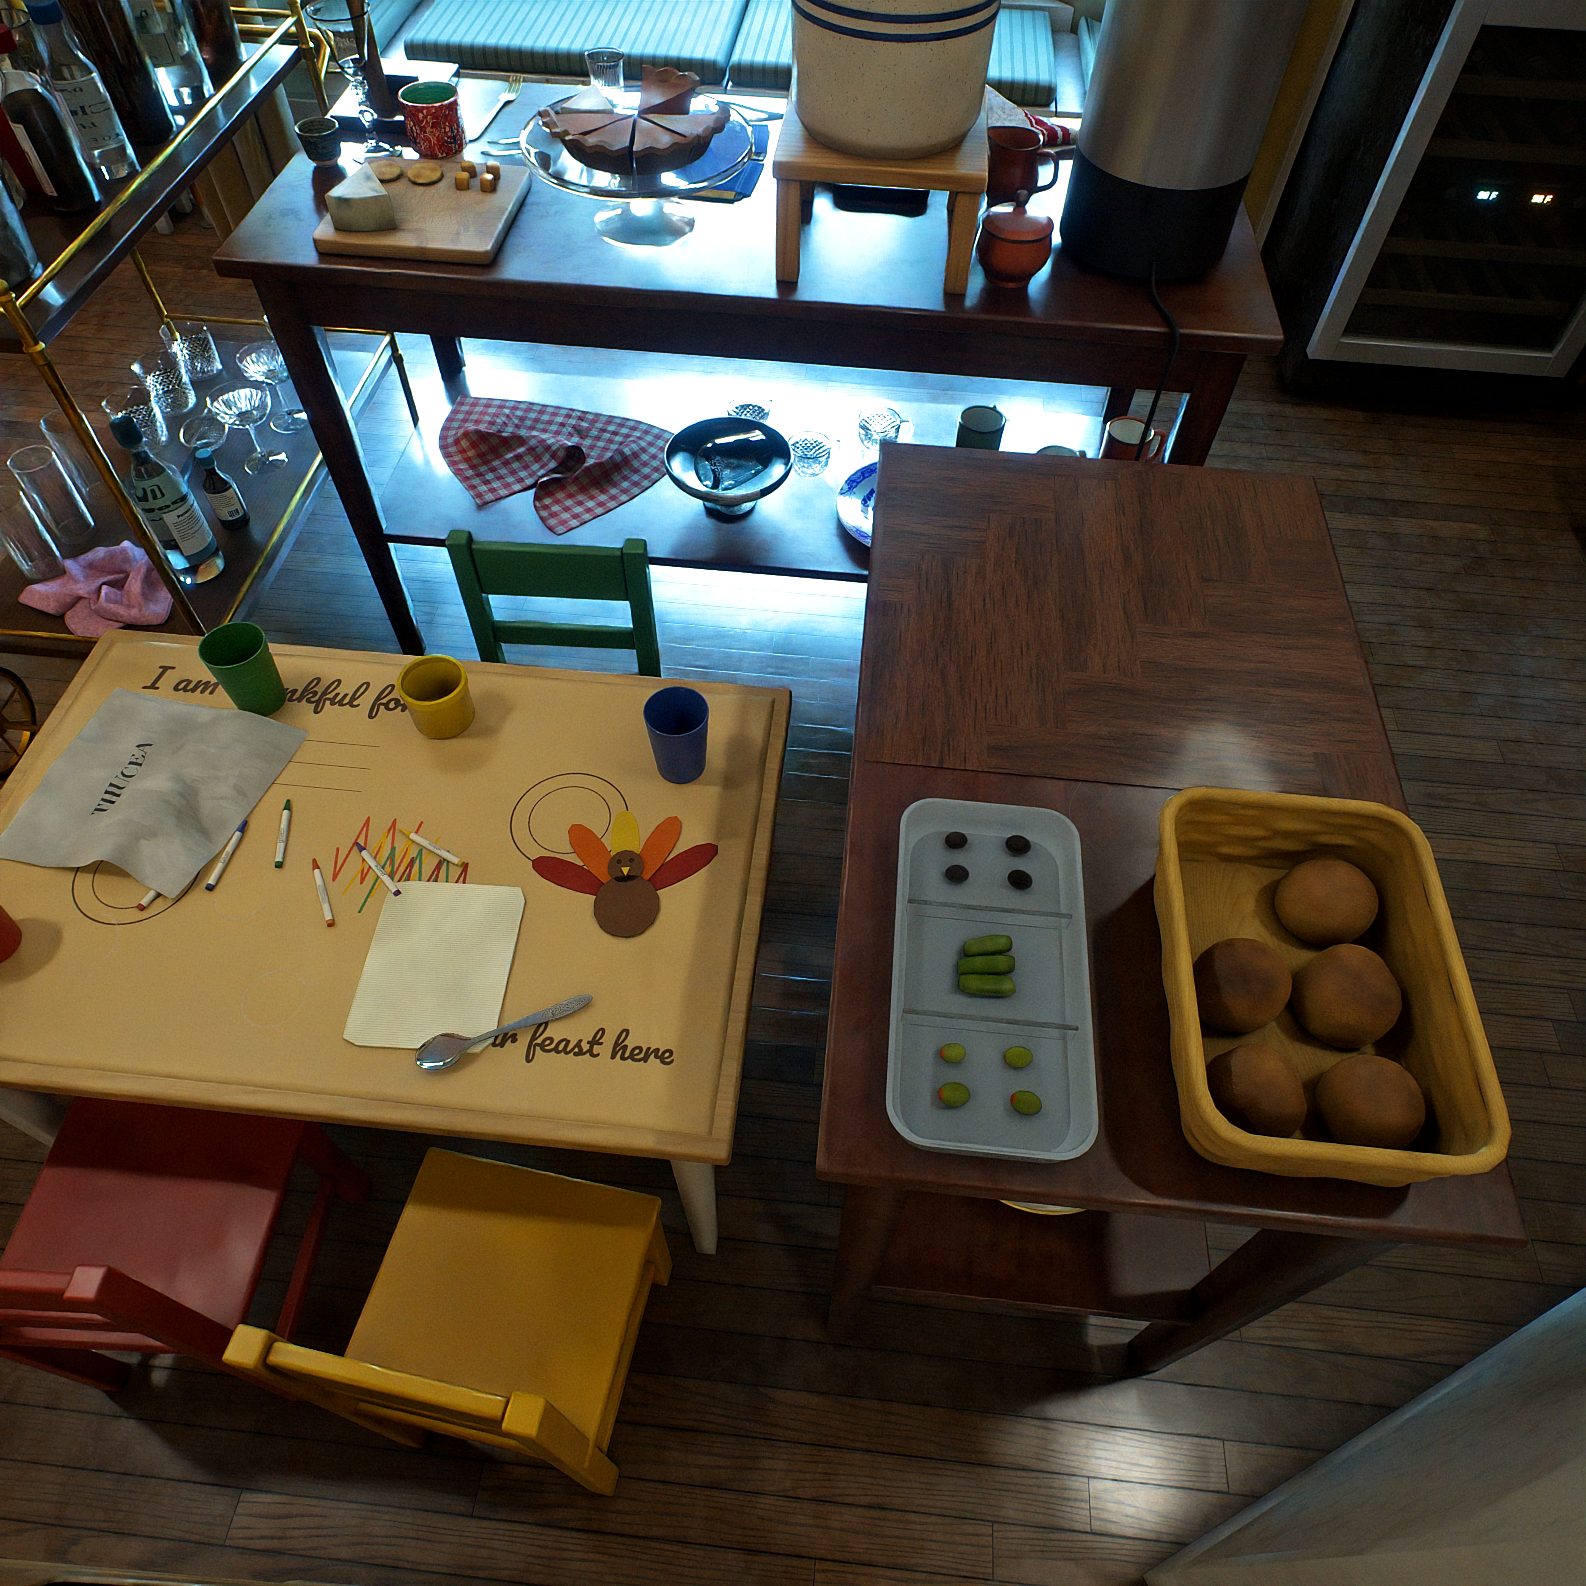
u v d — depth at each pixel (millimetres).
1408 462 2550
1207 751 1020
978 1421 1379
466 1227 1229
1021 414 2127
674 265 1471
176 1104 1084
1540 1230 1532
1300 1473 1344
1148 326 1409
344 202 1435
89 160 1463
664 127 1405
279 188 1572
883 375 2711
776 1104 1615
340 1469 1335
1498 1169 797
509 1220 1234
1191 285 1469
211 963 1158
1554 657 2188
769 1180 1550
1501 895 1856
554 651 2141
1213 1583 1098
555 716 1368
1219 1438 1374
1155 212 1378
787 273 1442
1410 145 2180
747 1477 1339
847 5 1210
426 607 2204
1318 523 1215
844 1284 1190
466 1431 1112
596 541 1886
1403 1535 801
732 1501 1324
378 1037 1109
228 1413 1367
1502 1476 801
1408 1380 1417
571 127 1392
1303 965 885
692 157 1406
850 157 1338
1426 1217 775
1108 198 1394
